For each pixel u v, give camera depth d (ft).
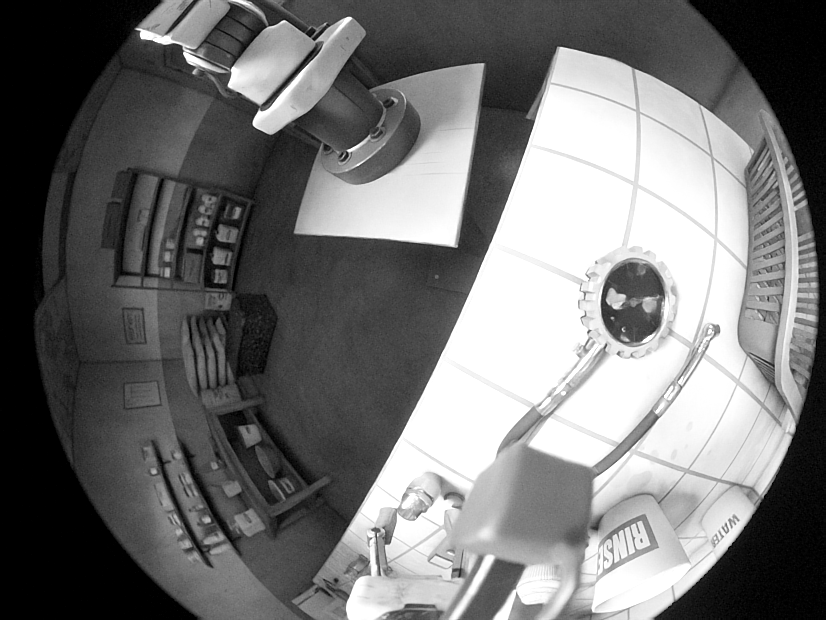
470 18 1.352
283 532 3.161
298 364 5.241
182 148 3.711
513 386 0.517
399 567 0.638
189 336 5.748
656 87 0.256
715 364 0.234
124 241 2.789
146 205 3.307
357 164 0.858
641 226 0.379
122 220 2.302
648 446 0.317
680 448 0.251
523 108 2.899
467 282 3.370
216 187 5.882
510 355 0.525
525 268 0.518
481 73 0.768
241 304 5.003
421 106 0.908
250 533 2.203
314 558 2.791
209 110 3.791
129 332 3.555
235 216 6.549
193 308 6.689
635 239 0.389
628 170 0.383
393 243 4.030
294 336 5.323
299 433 5.364
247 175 6.876
